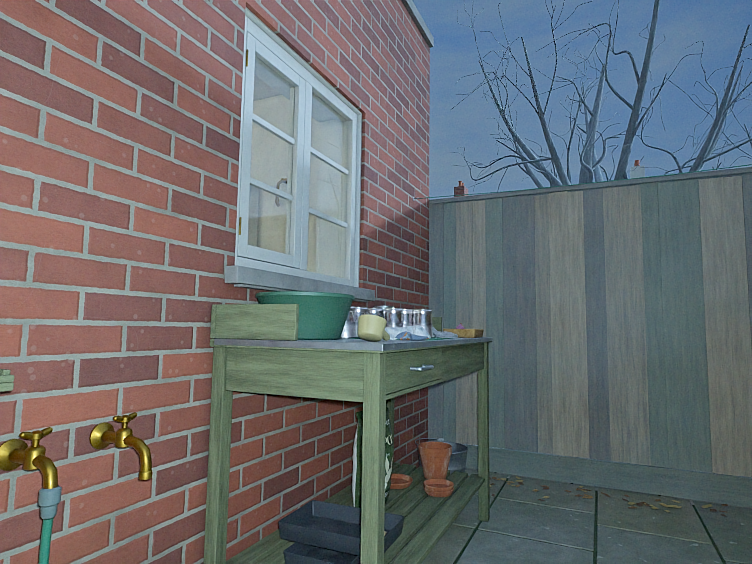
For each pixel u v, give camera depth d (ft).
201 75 4.685
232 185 5.045
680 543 6.742
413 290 9.893
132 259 3.939
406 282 9.544
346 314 4.936
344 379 4.073
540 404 9.727
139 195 4.015
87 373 3.569
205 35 4.748
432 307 10.840
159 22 4.246
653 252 9.126
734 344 8.474
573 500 8.395
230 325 4.548
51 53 3.391
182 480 4.348
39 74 3.314
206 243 4.689
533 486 9.116
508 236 10.300
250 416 5.210
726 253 8.618
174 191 4.349
